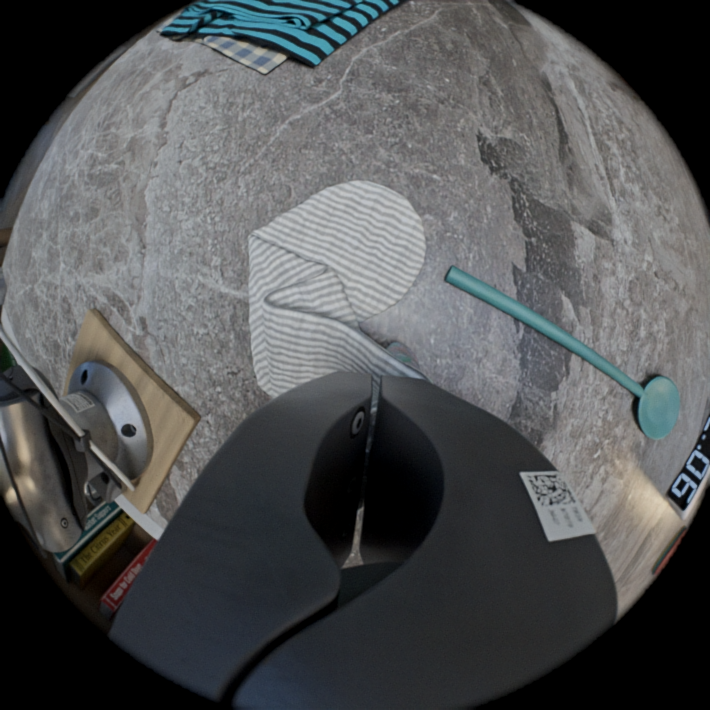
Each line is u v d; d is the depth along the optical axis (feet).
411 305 0.642
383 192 0.597
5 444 0.273
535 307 0.621
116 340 0.675
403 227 0.603
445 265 0.625
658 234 0.552
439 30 0.518
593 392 0.637
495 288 0.604
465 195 0.598
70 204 0.661
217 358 0.690
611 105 0.493
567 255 0.597
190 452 0.736
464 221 0.607
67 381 0.703
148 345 0.701
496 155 0.576
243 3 0.422
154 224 0.654
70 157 0.636
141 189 0.642
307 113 0.591
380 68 0.559
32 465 0.335
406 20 0.518
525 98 0.539
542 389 0.646
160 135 0.616
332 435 0.205
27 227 0.687
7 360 1.441
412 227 0.603
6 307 0.751
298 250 0.627
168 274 0.670
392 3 0.472
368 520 0.312
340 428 0.218
